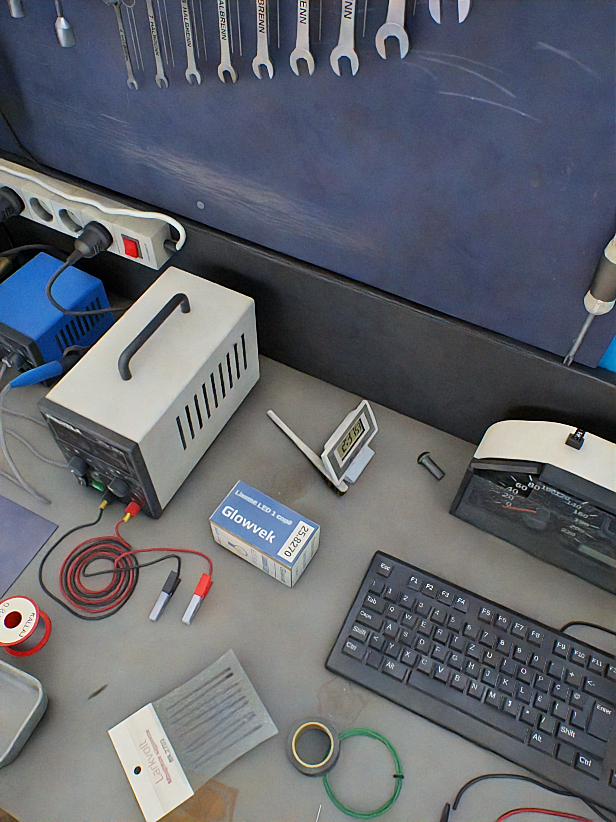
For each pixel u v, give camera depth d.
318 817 0.640
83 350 0.848
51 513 0.828
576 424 0.771
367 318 0.810
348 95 0.605
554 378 0.734
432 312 0.757
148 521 0.823
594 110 0.513
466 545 0.809
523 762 0.659
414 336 0.794
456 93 0.555
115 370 0.747
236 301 0.813
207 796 0.650
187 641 0.737
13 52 0.773
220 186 0.771
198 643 0.736
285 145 0.682
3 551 0.796
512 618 0.736
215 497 0.844
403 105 0.586
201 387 0.778
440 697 0.686
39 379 0.784
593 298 0.595
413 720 0.692
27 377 0.767
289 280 0.828
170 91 0.702
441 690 0.690
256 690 0.708
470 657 0.712
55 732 0.682
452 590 0.754
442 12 0.495
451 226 0.656
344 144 0.646
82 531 0.814
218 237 0.816
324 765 0.645
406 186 0.647
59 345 0.914
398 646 0.715
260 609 0.759
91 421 0.704
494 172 0.591
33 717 0.662
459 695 0.687
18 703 0.694
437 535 0.816
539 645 0.716
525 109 0.538
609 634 0.747
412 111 0.586
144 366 0.751
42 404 0.717
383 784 0.657
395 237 0.701
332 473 0.813
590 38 0.478
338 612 0.758
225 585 0.776
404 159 0.626
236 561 0.793
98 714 0.692
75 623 0.748
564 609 0.763
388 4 0.529
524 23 0.492
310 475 0.864
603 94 0.501
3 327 0.876
